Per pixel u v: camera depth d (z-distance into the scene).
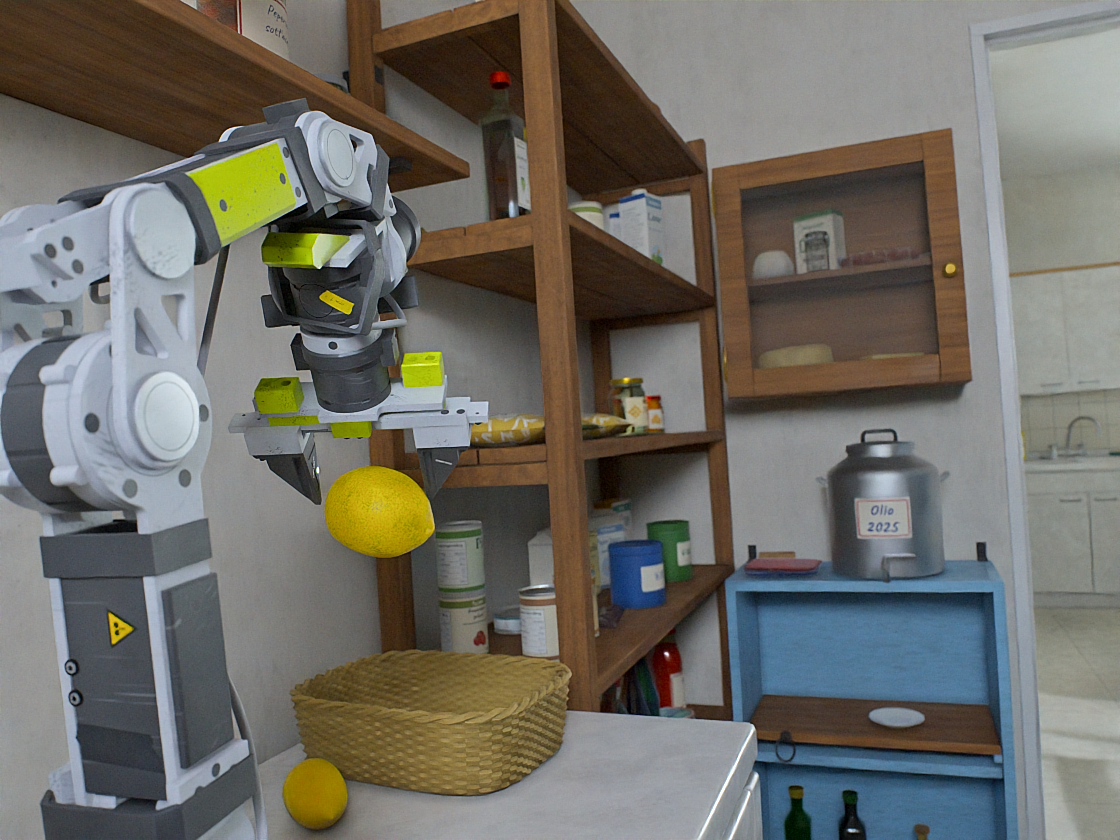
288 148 0.505
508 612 1.565
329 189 0.541
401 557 1.292
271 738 1.090
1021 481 1.964
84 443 0.347
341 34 1.339
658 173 2.131
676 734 0.999
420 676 1.109
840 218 1.824
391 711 0.870
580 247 1.376
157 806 0.394
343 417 0.631
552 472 1.190
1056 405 5.387
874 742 1.784
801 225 1.855
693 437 1.843
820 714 1.953
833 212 1.973
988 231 1.954
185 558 0.397
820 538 2.105
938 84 1.997
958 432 1.984
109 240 0.367
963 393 1.979
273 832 0.800
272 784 0.918
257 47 0.786
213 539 1.024
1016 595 1.932
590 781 0.879
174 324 0.990
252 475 1.094
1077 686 3.536
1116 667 3.745
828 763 1.841
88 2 0.654
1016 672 1.935
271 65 0.803
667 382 2.254
